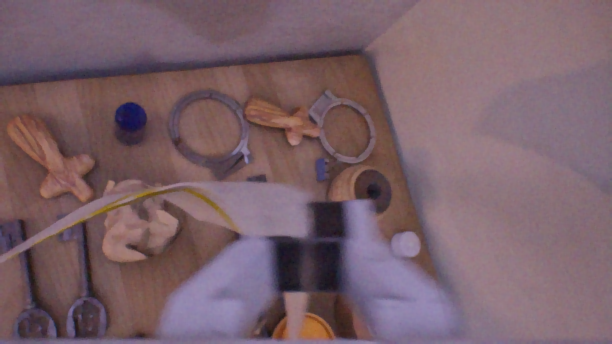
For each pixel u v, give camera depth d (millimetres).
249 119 549
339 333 543
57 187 428
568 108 433
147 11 416
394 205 631
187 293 77
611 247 424
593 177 426
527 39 455
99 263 445
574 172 441
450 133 576
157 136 502
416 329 70
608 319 442
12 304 405
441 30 554
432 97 591
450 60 551
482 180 546
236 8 458
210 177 518
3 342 61
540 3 436
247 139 547
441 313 72
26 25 383
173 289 471
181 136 514
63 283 427
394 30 630
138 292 455
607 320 443
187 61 551
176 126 510
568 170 446
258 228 82
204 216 318
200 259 491
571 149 439
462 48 531
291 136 564
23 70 456
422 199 653
